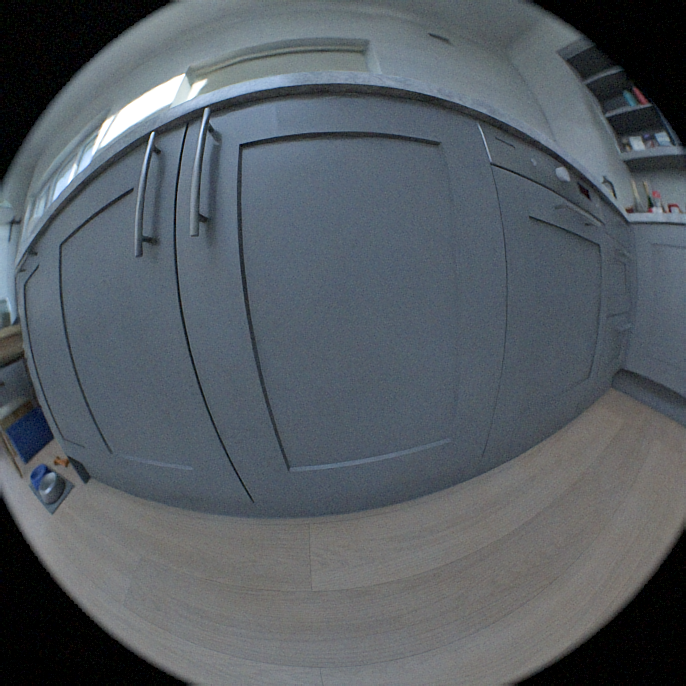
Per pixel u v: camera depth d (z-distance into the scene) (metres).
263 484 0.327
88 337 0.217
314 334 0.285
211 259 0.235
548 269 0.323
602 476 0.268
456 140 0.234
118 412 0.260
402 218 0.264
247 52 0.419
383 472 0.353
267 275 0.259
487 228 0.276
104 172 0.141
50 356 0.184
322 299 0.276
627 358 0.484
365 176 0.244
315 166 0.232
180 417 0.276
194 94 0.507
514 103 0.656
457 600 0.172
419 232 0.272
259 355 0.281
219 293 0.247
